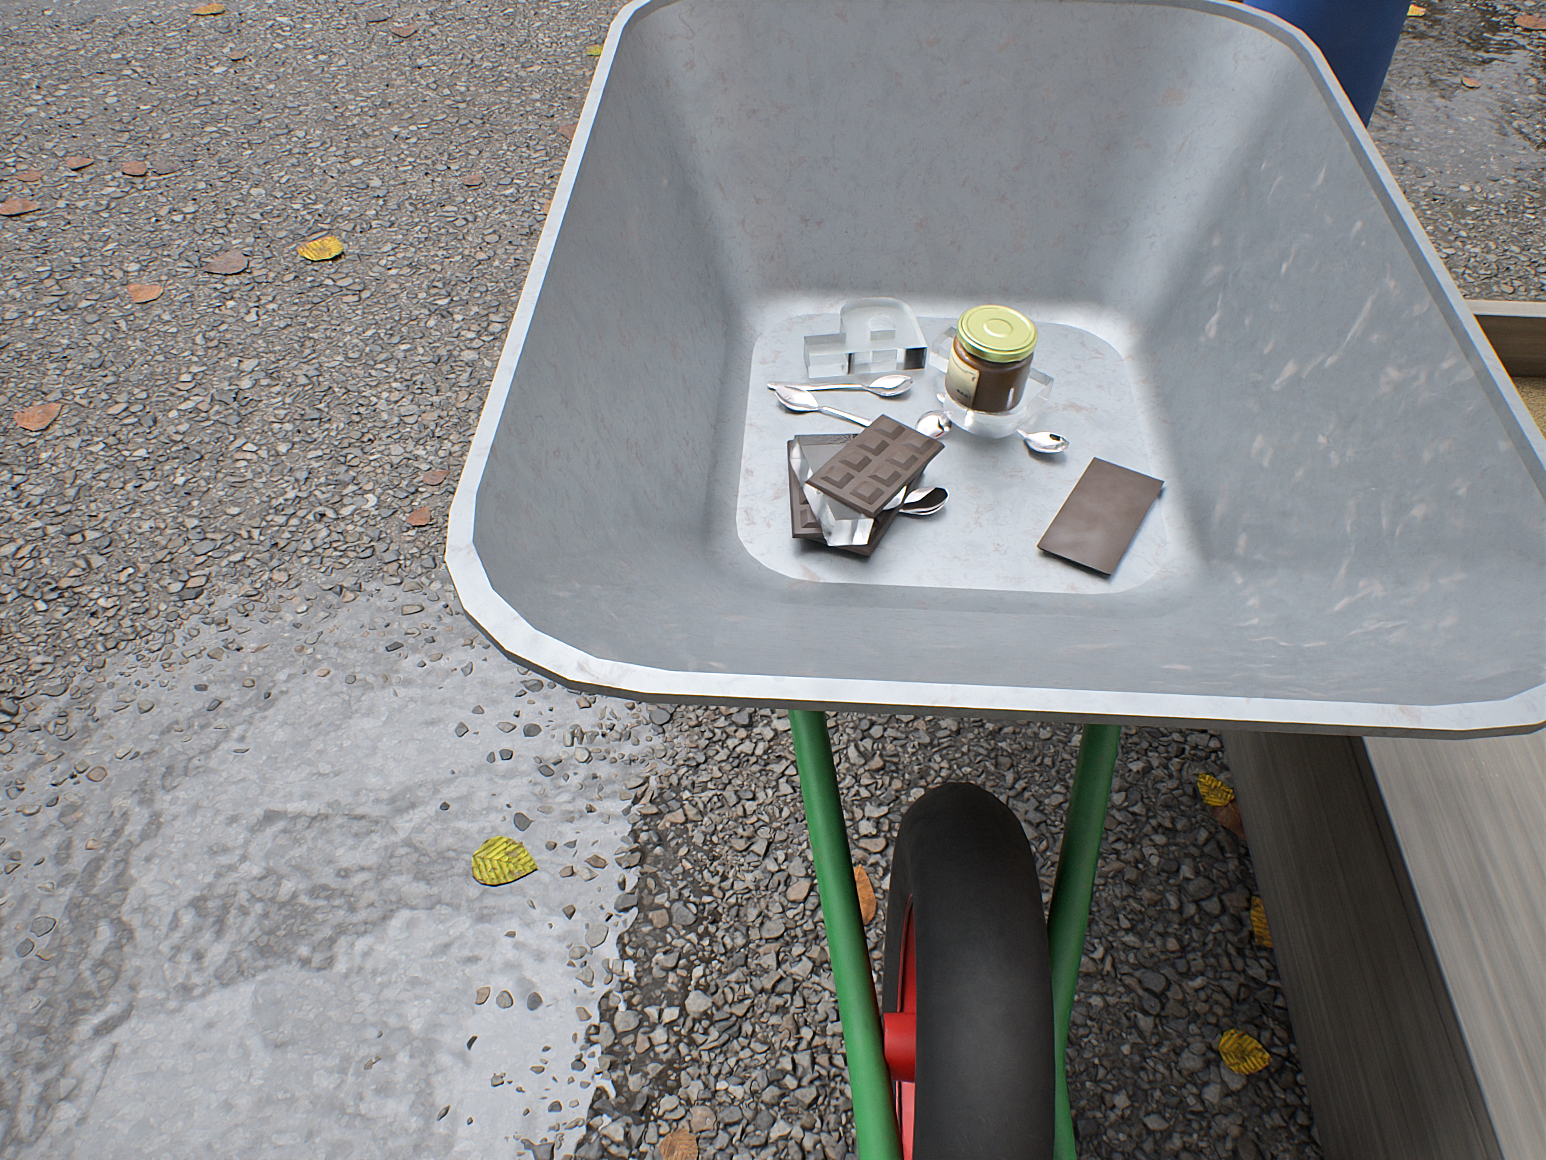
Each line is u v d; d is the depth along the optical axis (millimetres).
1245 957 1186
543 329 854
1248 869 1252
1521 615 720
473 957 1172
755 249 1297
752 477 1127
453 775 1311
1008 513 1101
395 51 2494
